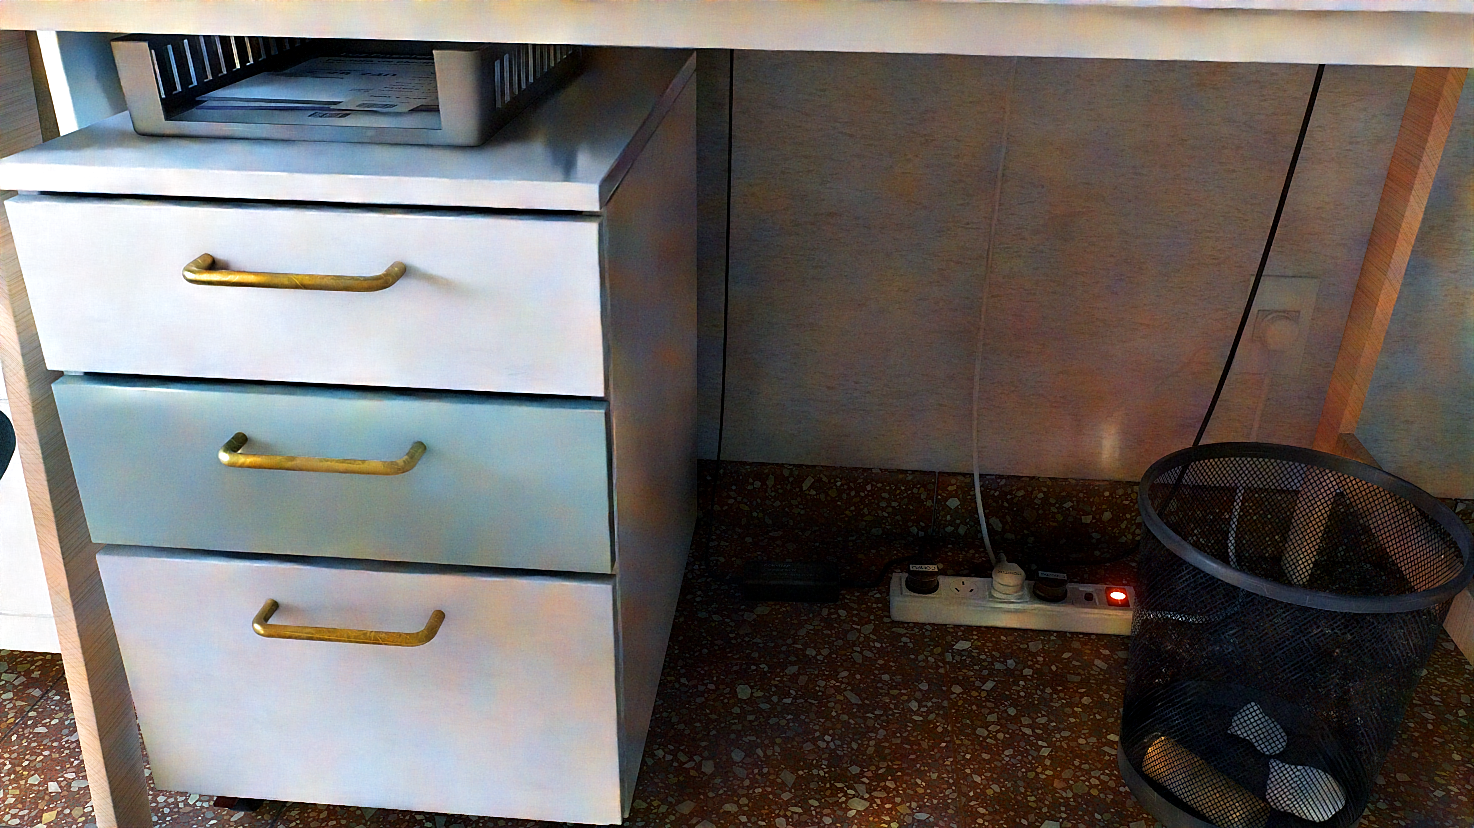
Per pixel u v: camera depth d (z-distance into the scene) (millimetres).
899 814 1092
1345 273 1338
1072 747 1175
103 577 912
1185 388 1414
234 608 914
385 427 833
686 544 1331
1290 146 1284
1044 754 1165
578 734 937
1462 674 1284
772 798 1109
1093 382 1421
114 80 973
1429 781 1138
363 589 895
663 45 718
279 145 823
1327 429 1355
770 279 1402
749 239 1383
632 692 984
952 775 1138
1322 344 1376
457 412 823
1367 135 1272
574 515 851
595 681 913
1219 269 1349
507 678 920
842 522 1521
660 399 1064
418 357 807
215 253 788
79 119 931
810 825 1079
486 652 911
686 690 1246
